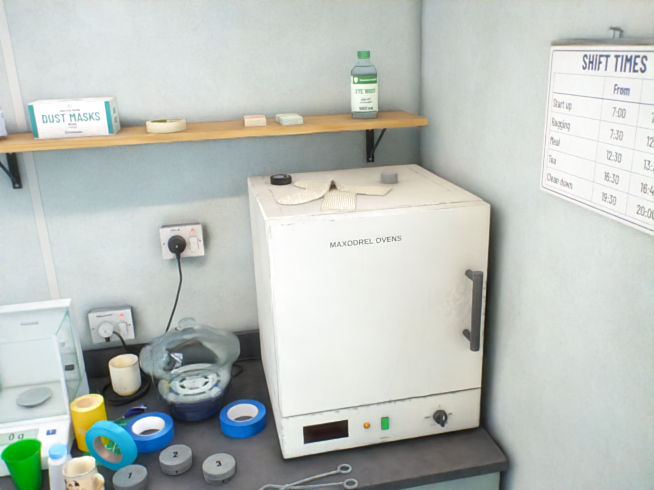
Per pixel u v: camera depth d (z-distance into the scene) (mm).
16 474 1337
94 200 1708
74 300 1783
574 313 1136
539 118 1188
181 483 1386
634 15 906
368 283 1331
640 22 896
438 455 1448
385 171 1576
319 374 1376
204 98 1686
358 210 1320
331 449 1448
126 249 1769
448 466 1410
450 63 1575
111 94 1633
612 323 1029
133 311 1831
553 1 1104
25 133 1590
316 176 1666
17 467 1328
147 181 1722
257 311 1916
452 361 1441
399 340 1392
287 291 1296
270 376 1581
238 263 1854
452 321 1406
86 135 1495
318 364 1367
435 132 1722
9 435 1478
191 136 1493
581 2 1026
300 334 1334
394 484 1374
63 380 1486
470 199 1372
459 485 1456
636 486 1009
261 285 1572
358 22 1710
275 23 1664
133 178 1712
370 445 1493
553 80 1107
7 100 1584
